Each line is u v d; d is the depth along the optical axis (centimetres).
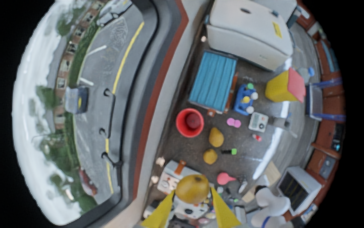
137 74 22.5
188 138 46.0
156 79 25.5
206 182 12.9
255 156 34.8
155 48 20.6
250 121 35.2
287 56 14.1
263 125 30.9
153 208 47.1
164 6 13.9
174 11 16.4
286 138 84.0
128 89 22.2
